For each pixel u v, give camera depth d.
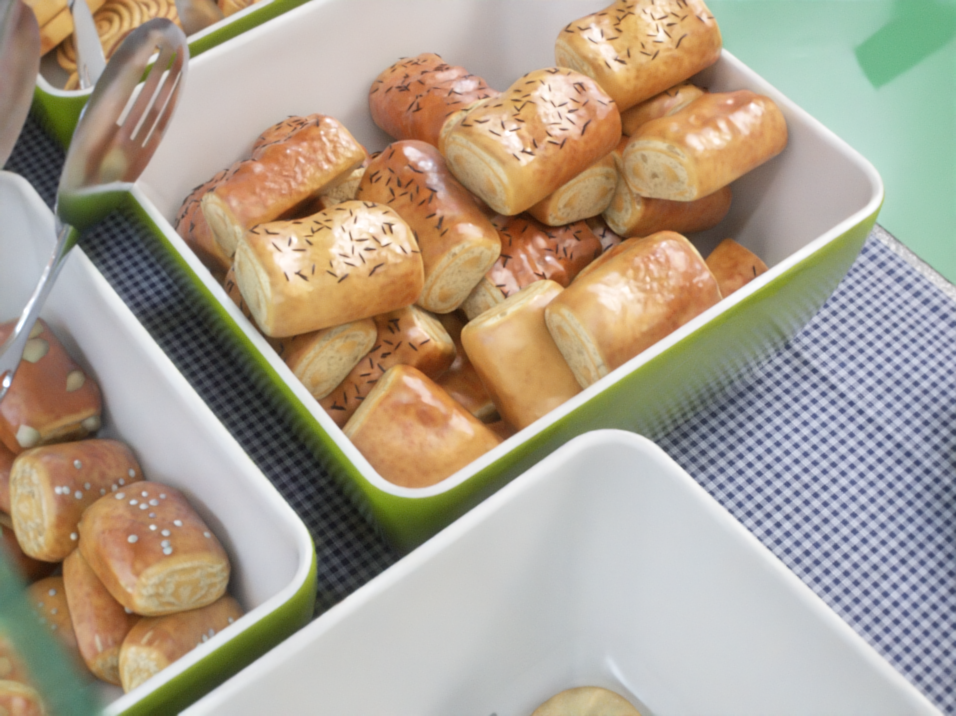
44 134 0.752
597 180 0.584
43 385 0.561
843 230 0.544
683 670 0.522
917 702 0.424
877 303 0.675
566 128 0.548
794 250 0.621
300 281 0.506
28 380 0.559
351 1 0.640
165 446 0.548
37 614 0.107
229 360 0.657
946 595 0.579
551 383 0.541
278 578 0.504
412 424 0.530
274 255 0.507
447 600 0.484
